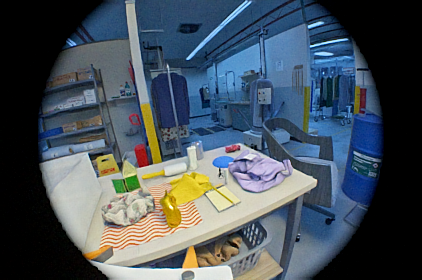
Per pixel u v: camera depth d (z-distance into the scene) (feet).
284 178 1.997
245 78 15.039
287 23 13.828
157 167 2.760
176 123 6.895
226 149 3.085
